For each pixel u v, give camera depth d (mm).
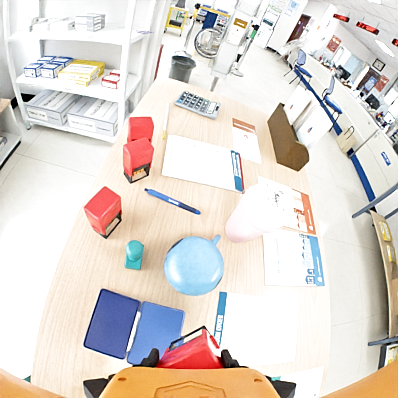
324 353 314
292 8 4629
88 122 1215
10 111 945
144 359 142
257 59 4338
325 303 394
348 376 812
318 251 476
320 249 485
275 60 5154
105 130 1264
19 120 1307
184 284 294
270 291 382
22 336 608
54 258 903
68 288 283
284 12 4866
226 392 70
